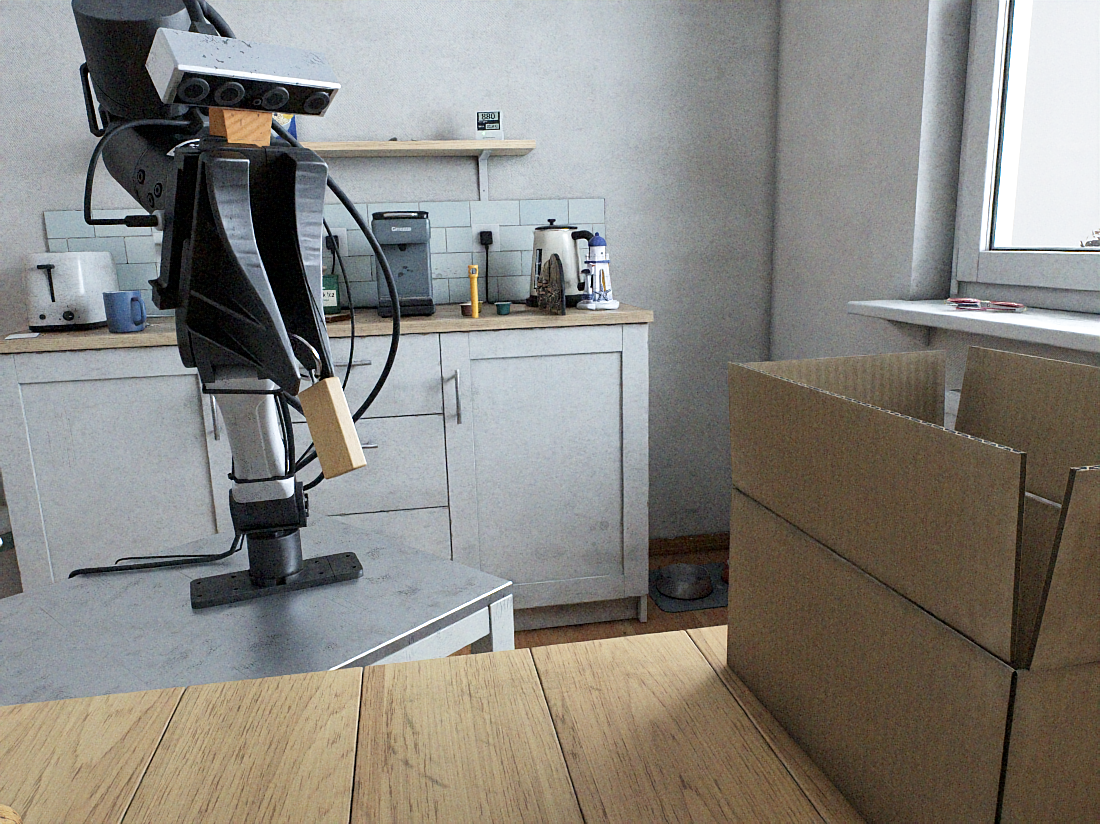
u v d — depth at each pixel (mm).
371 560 1042
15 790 491
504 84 2319
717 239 2528
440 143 2141
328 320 1937
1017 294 1682
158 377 1868
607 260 2084
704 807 461
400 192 2331
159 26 410
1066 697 338
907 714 400
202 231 405
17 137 2129
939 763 379
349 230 2322
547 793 477
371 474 1997
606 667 615
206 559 1045
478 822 454
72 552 1917
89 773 505
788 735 525
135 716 567
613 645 648
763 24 2413
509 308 2043
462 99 2307
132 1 420
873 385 597
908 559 389
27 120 2124
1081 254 1492
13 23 2072
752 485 547
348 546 1093
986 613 341
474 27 2272
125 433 1881
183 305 427
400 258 2114
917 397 606
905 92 1847
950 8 1754
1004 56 1677
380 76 2256
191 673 775
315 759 514
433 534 2059
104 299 1851
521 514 2098
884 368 597
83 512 1902
